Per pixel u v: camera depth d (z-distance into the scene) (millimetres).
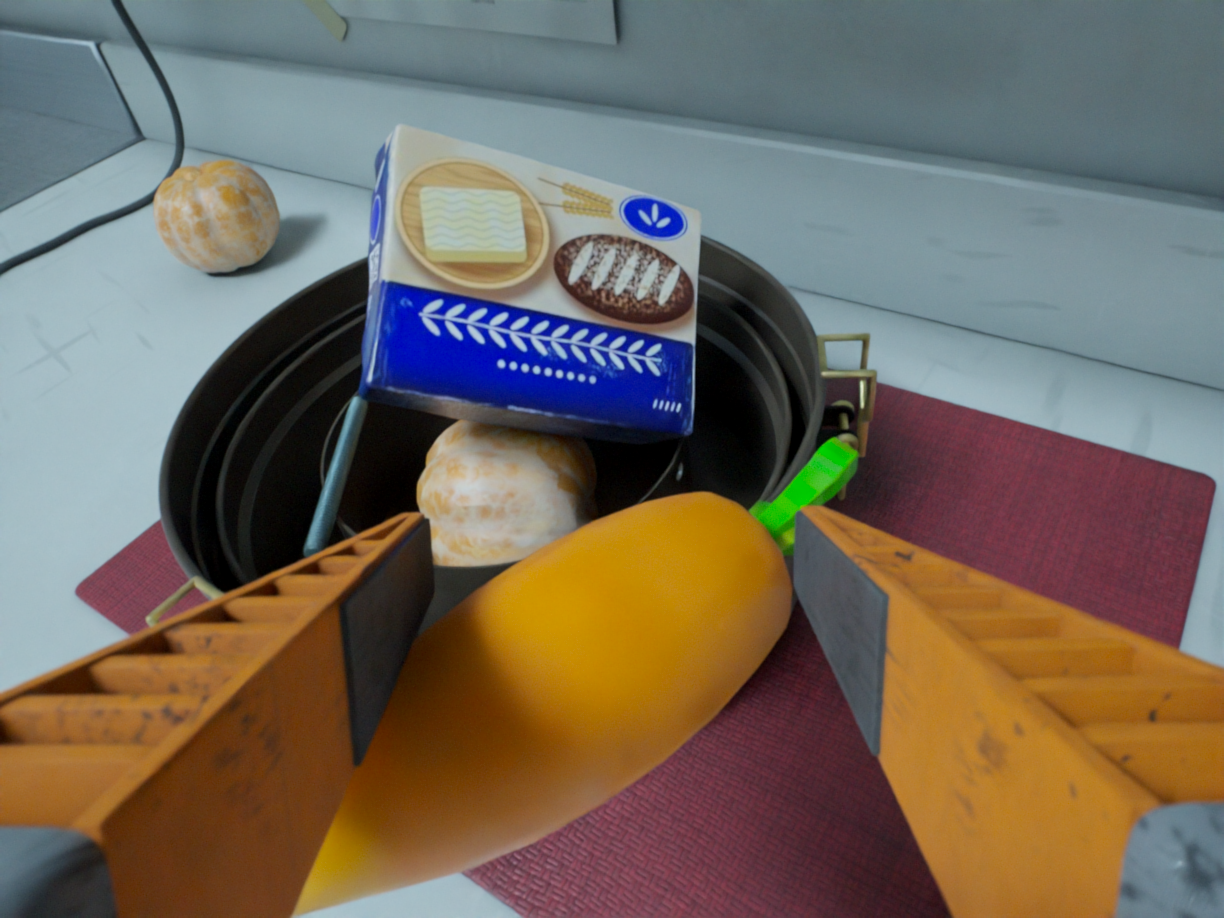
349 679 106
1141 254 328
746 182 406
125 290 514
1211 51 290
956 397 361
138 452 399
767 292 307
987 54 330
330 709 100
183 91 620
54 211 612
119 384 442
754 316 323
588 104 442
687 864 236
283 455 326
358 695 108
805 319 282
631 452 355
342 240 526
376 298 229
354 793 117
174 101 586
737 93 400
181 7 589
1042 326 369
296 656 90
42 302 516
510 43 454
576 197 256
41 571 350
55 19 689
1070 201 330
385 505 344
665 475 267
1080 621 91
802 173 387
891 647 104
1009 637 94
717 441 354
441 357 230
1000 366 372
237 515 292
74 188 639
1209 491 307
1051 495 314
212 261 489
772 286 301
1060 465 324
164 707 74
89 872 54
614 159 441
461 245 237
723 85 401
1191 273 322
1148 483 313
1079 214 331
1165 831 54
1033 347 378
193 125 641
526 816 125
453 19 462
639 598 137
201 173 493
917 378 373
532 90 466
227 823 73
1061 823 64
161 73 573
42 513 376
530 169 250
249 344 318
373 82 506
